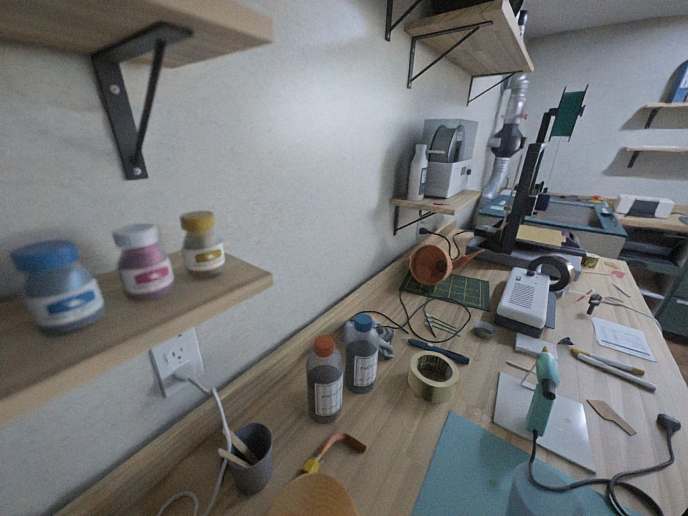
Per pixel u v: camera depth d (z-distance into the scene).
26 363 0.214
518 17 1.143
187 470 0.463
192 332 0.464
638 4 1.676
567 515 0.417
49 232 0.303
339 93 0.619
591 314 0.879
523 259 1.131
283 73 0.490
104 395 0.386
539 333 0.755
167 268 0.297
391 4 0.683
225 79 0.412
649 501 0.430
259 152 0.491
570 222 1.902
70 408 0.359
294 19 0.481
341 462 0.476
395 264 1.043
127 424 0.422
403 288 1.011
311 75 0.542
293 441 0.507
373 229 0.907
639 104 2.007
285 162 0.544
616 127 2.104
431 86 0.997
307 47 0.518
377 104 0.750
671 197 2.048
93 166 0.318
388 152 0.863
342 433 0.509
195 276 0.343
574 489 0.447
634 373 0.668
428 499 0.429
